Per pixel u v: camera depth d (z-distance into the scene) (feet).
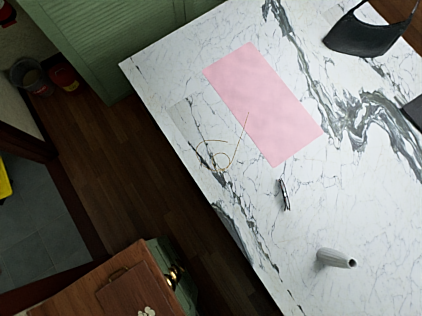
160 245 4.861
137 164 6.815
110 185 6.697
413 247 3.570
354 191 3.739
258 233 3.617
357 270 3.506
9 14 5.265
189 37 4.302
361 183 3.764
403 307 3.409
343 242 3.586
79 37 4.755
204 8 5.985
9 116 5.648
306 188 3.751
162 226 6.471
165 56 4.226
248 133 3.922
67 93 7.131
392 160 3.837
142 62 4.203
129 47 5.681
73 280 4.302
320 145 3.891
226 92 4.069
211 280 6.193
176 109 4.022
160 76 4.147
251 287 6.156
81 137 6.982
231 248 6.352
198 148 3.885
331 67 4.175
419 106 3.930
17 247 6.369
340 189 3.746
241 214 3.674
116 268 3.480
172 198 6.620
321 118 3.984
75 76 6.761
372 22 4.355
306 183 3.767
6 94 6.149
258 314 6.028
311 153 3.864
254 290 6.142
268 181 3.775
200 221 6.495
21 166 6.812
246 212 3.680
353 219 3.653
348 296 3.437
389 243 3.582
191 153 3.869
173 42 4.282
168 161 6.830
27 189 6.679
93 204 6.592
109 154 6.876
